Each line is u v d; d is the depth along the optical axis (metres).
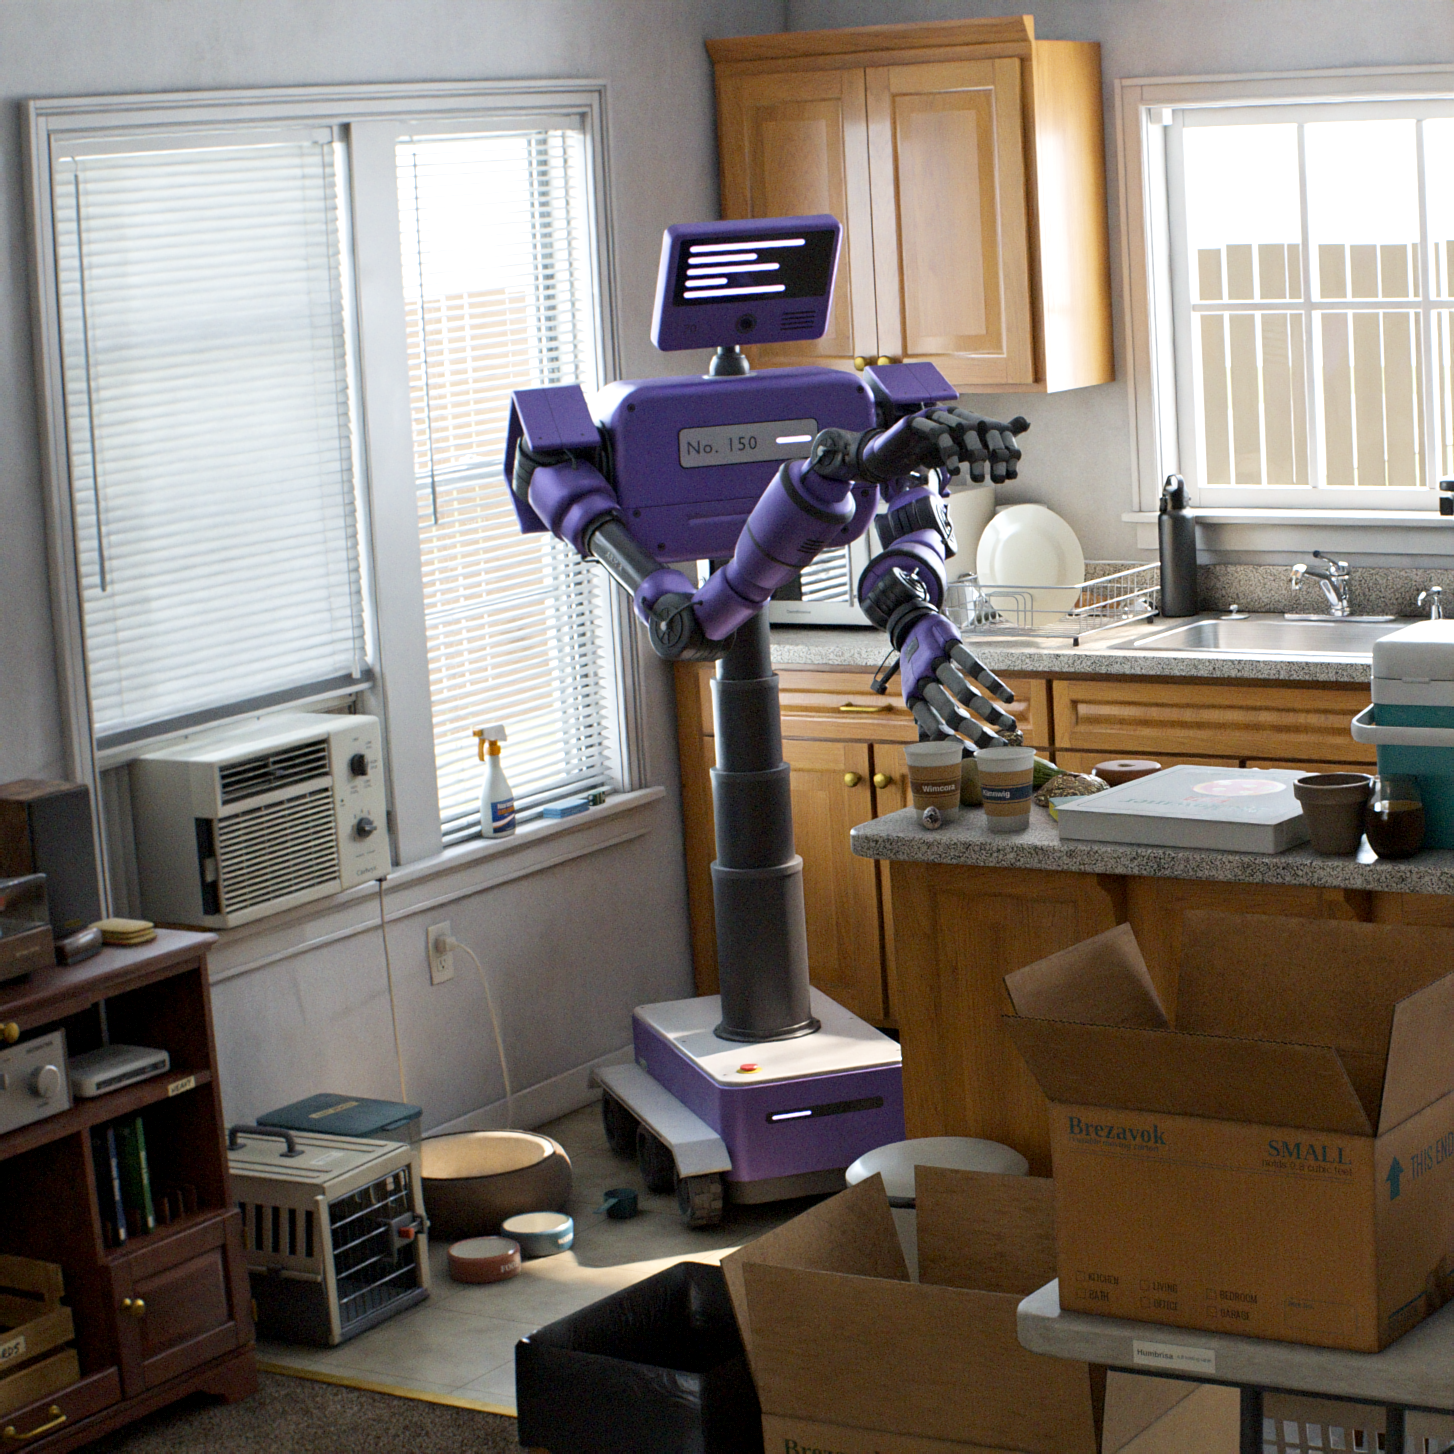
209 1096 5.354
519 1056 6.913
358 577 6.411
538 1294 5.911
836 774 7.164
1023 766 5.042
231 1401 5.400
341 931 6.365
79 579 5.685
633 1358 4.536
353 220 6.284
